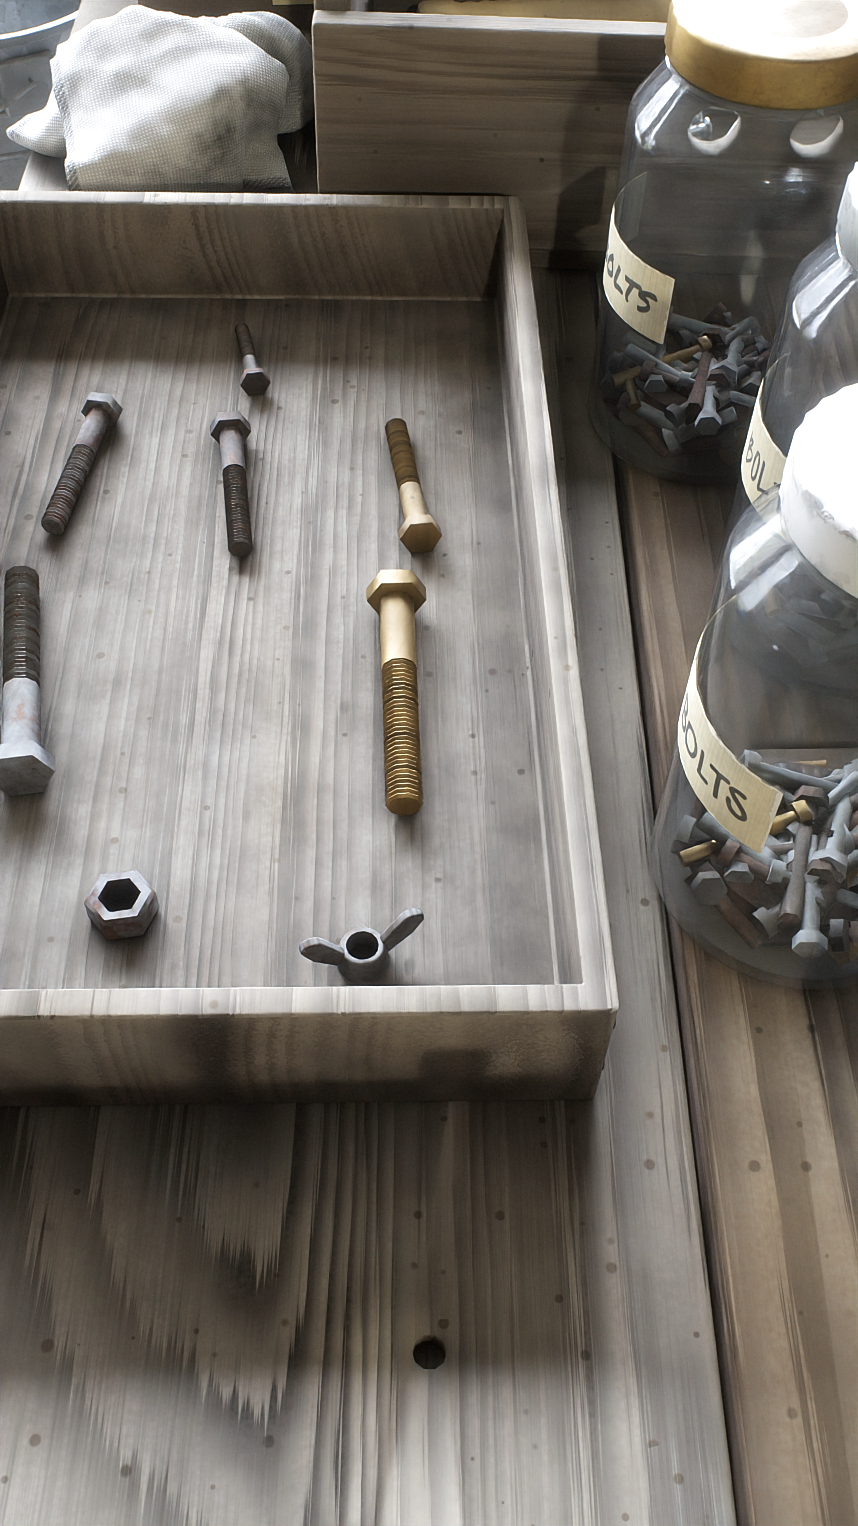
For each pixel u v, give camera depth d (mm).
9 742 468
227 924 445
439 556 549
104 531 552
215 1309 381
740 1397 373
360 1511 352
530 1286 387
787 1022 439
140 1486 354
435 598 535
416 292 651
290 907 449
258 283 645
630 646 535
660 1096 423
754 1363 377
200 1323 379
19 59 1058
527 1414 367
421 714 500
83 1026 377
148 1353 374
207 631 521
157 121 673
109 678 506
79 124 683
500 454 587
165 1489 354
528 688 508
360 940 439
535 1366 375
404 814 471
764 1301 387
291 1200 400
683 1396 371
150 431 590
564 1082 411
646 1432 365
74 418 594
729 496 588
